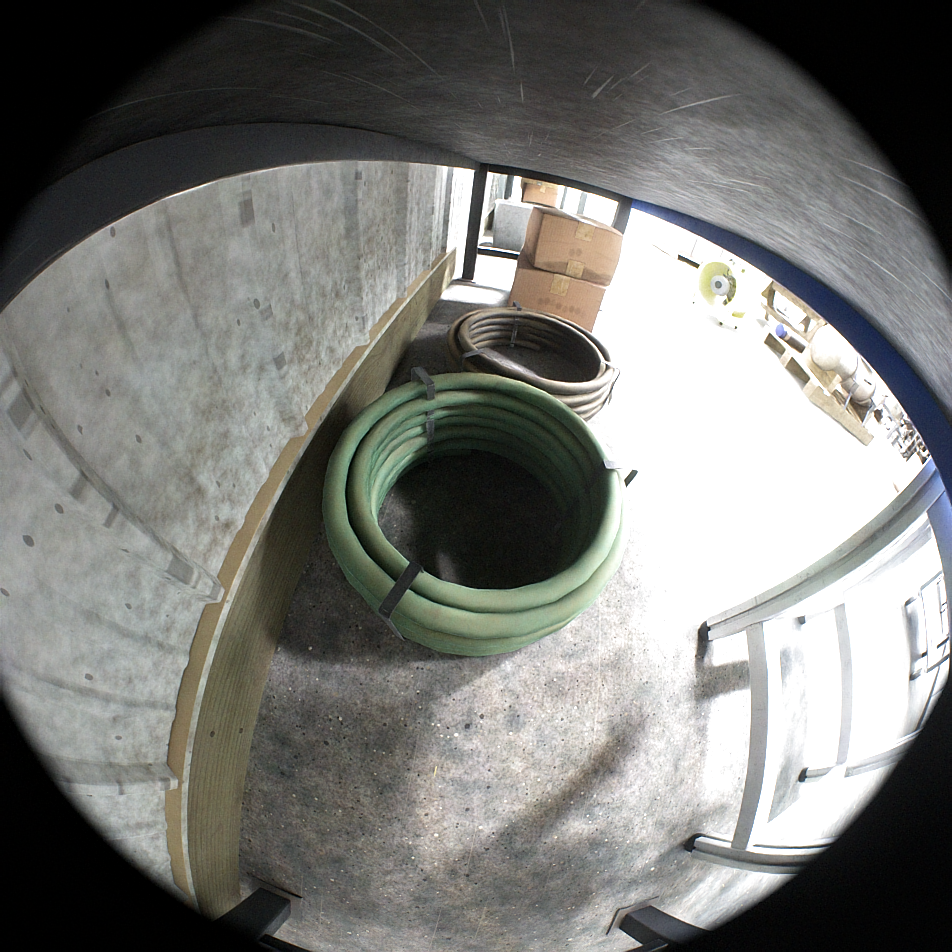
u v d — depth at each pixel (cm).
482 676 35.7
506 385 44.9
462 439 53.9
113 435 12.0
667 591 44.9
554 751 29.5
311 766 24.6
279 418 33.9
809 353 127.7
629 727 31.2
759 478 65.7
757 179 6.2
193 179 6.9
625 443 65.7
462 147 35.4
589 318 84.9
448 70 5.5
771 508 59.3
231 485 26.9
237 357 24.1
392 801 23.5
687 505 56.8
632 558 48.4
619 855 16.9
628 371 86.0
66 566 7.6
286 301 29.0
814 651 34.4
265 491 31.9
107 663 9.3
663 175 17.4
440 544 47.0
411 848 18.9
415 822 21.8
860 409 113.1
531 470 53.1
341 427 48.1
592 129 11.2
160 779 8.1
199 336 18.2
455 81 6.7
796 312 396.2
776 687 21.6
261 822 16.4
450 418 49.9
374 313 54.9
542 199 217.4
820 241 7.1
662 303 145.8
